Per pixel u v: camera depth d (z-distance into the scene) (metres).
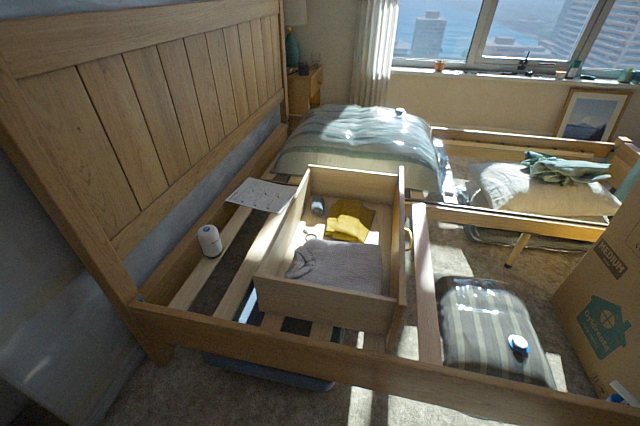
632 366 0.914
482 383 0.700
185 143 1.042
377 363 0.748
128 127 0.797
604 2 2.086
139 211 0.876
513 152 1.912
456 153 1.995
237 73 1.334
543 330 1.218
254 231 1.678
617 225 1.019
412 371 0.735
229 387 1.034
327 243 1.050
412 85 2.550
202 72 1.081
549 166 1.437
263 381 1.050
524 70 2.418
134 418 0.957
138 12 0.766
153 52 0.845
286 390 1.028
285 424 0.949
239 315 1.075
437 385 0.750
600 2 2.090
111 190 0.772
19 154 0.557
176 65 0.944
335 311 0.820
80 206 0.680
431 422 0.958
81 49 0.638
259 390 1.027
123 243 0.827
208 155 1.184
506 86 2.407
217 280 1.401
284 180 2.110
